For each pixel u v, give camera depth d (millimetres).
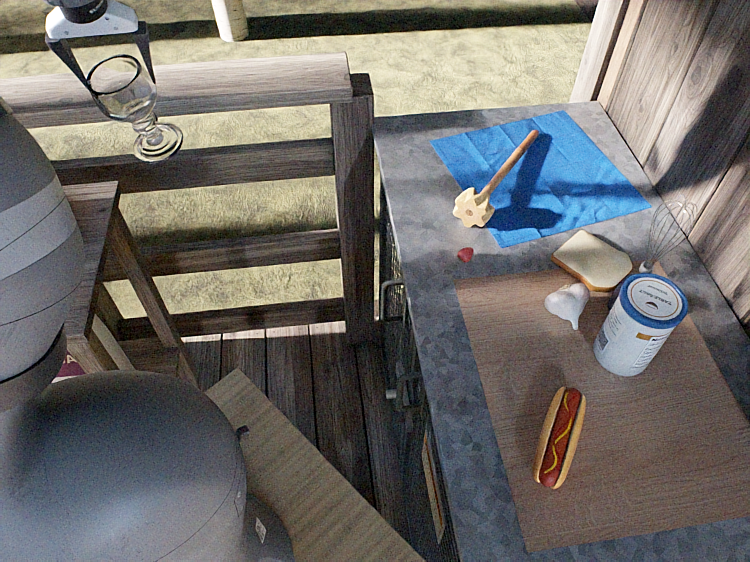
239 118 2680
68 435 381
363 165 1301
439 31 3201
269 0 3437
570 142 1179
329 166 1327
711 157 929
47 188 330
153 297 1416
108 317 1631
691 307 914
